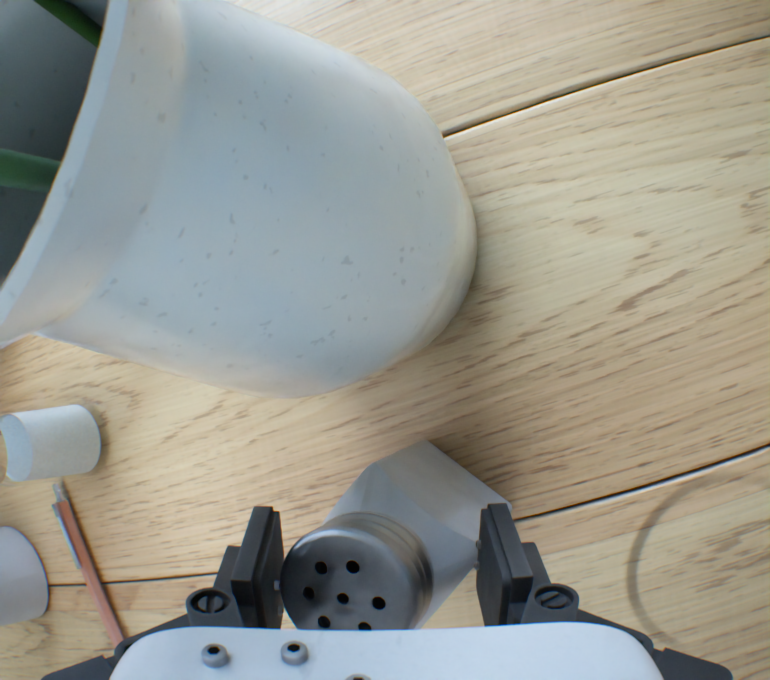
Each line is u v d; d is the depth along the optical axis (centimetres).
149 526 29.8
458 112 25.5
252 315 13.1
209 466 28.7
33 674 33.5
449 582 18.2
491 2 25.1
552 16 24.3
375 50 26.7
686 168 22.6
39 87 13.3
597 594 23.1
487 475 24.7
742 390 21.7
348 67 15.0
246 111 10.7
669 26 22.7
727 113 22.0
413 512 18.6
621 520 23.0
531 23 24.6
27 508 33.1
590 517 23.3
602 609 23.0
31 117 13.7
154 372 29.8
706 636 21.5
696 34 22.4
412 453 22.8
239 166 10.7
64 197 6.7
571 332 23.9
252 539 16.0
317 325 14.9
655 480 22.7
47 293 7.8
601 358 23.5
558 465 23.8
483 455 24.8
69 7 11.2
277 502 27.5
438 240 17.3
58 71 13.5
